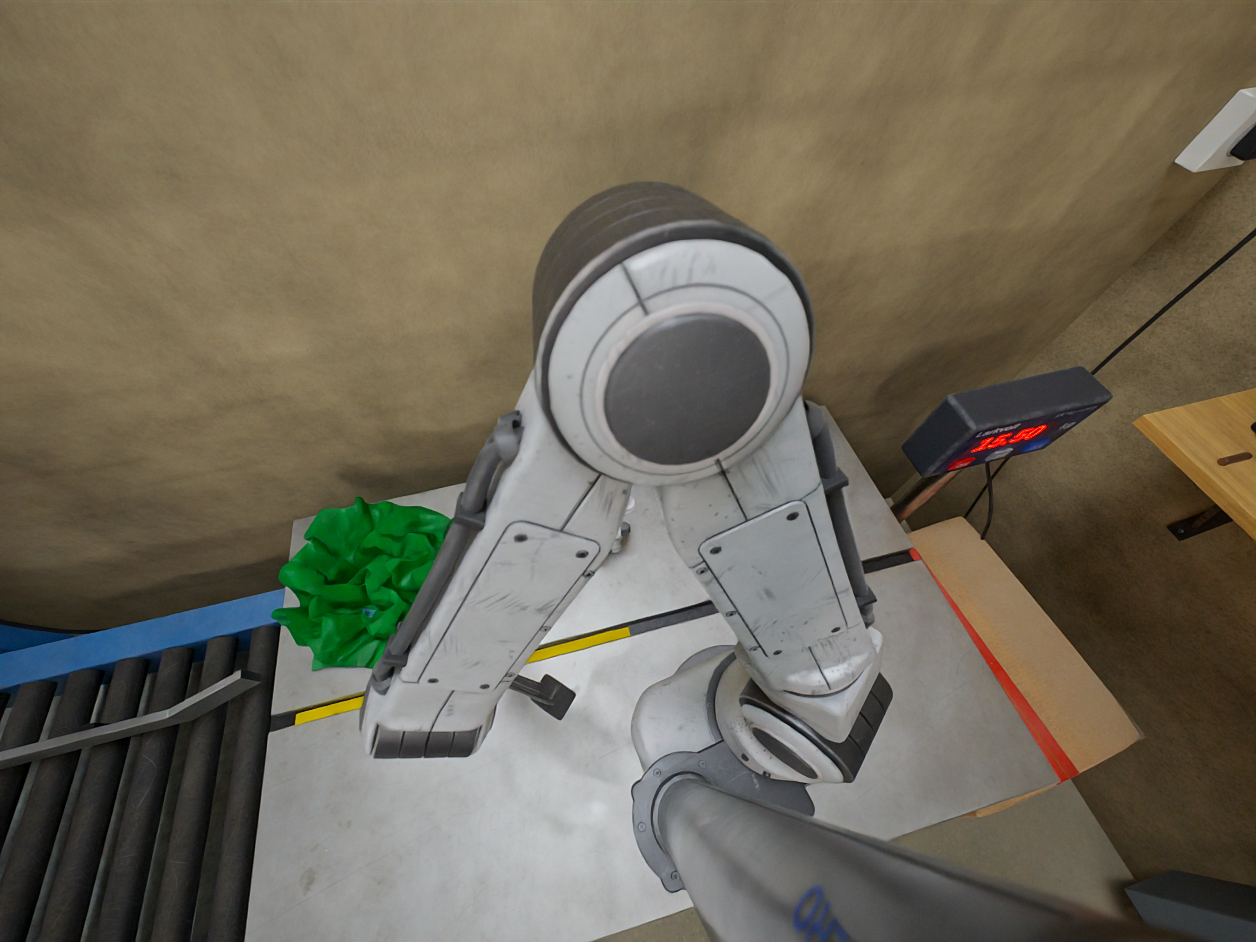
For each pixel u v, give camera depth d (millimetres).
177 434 624
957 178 591
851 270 677
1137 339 846
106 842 700
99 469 641
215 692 652
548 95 414
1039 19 461
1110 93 545
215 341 529
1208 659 847
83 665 745
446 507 722
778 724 281
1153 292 811
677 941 1019
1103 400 681
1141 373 852
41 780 662
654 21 390
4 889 600
